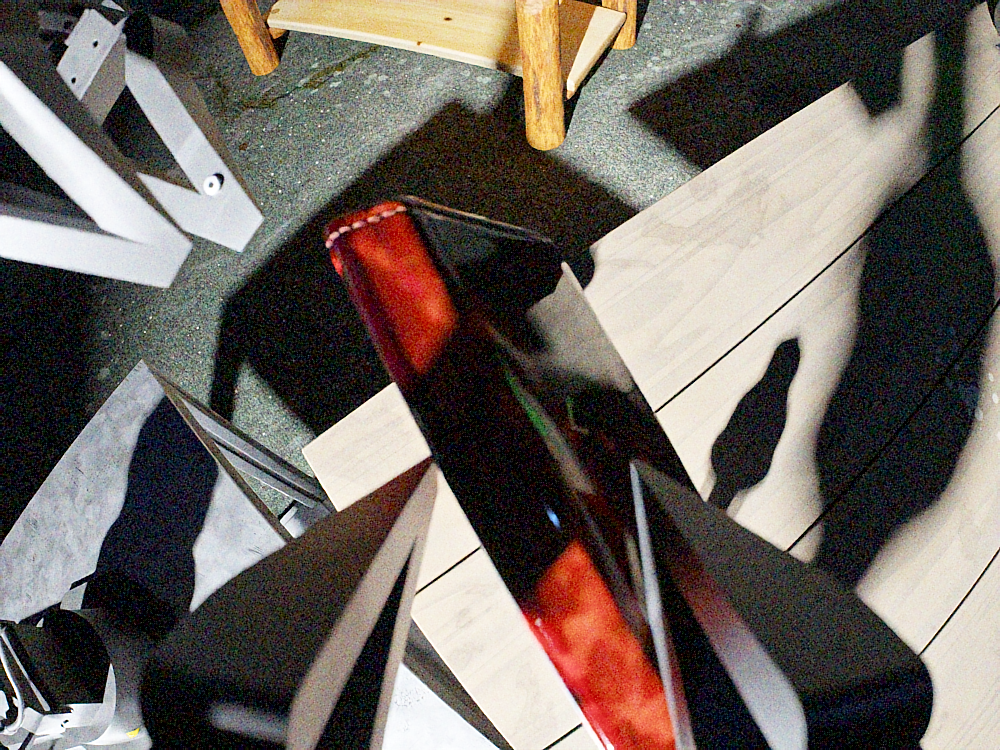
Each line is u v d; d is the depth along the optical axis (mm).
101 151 84
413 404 114
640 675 107
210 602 68
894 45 1720
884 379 482
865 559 425
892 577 418
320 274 1424
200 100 138
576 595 109
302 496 999
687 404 483
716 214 551
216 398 1312
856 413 472
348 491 467
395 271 121
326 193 1520
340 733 84
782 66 1654
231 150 1619
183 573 495
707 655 97
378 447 480
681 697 93
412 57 1719
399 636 101
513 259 157
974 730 357
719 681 93
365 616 80
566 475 119
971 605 400
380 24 1564
